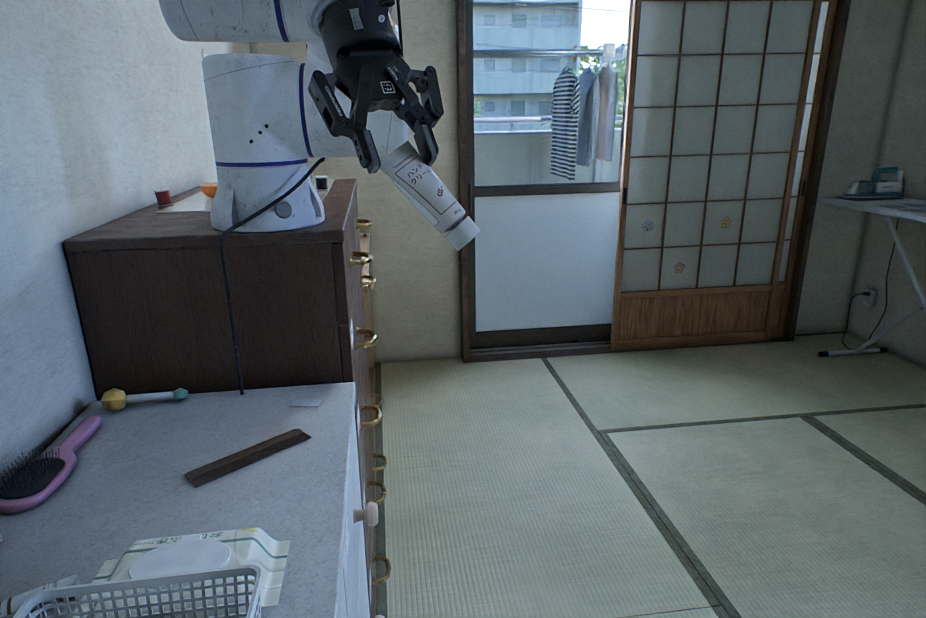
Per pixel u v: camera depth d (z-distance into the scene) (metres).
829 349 3.266
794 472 2.175
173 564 0.595
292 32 0.753
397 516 1.967
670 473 2.176
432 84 0.640
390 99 0.616
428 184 0.610
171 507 0.767
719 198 3.118
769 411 2.611
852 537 1.848
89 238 1.003
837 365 3.064
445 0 2.716
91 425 0.943
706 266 3.223
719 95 2.959
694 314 3.289
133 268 1.025
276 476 0.828
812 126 3.088
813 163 3.127
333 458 0.868
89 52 1.142
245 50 2.560
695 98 2.947
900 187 3.001
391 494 2.081
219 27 0.737
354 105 0.604
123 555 0.620
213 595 0.538
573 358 3.198
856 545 1.814
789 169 3.106
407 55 2.762
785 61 2.954
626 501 2.024
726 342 3.359
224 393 1.079
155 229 1.076
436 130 2.877
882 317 3.262
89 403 1.060
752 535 1.859
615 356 3.215
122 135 1.264
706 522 1.918
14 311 0.864
